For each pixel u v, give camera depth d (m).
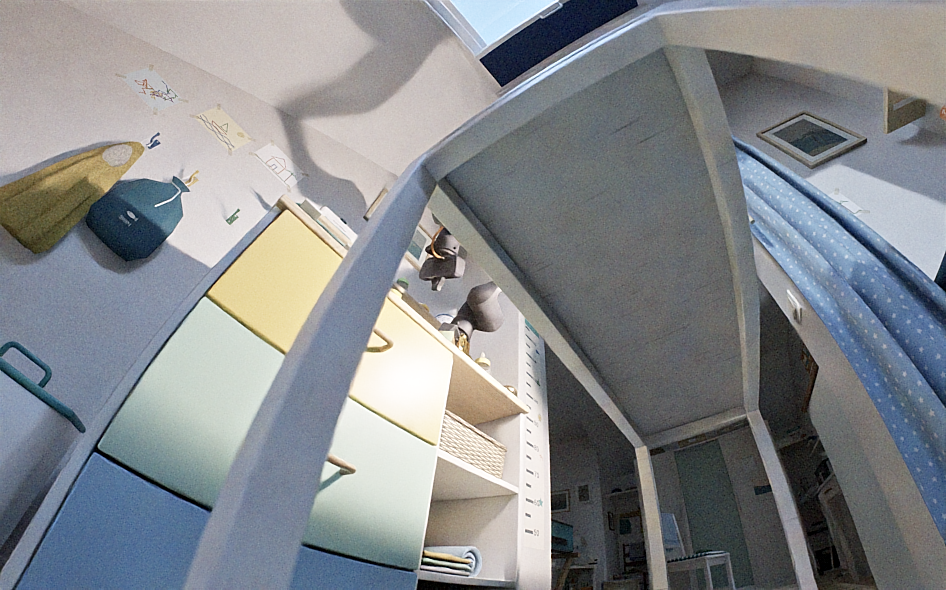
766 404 3.367
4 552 0.206
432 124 1.605
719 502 3.020
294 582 0.325
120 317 0.553
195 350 0.360
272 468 0.128
